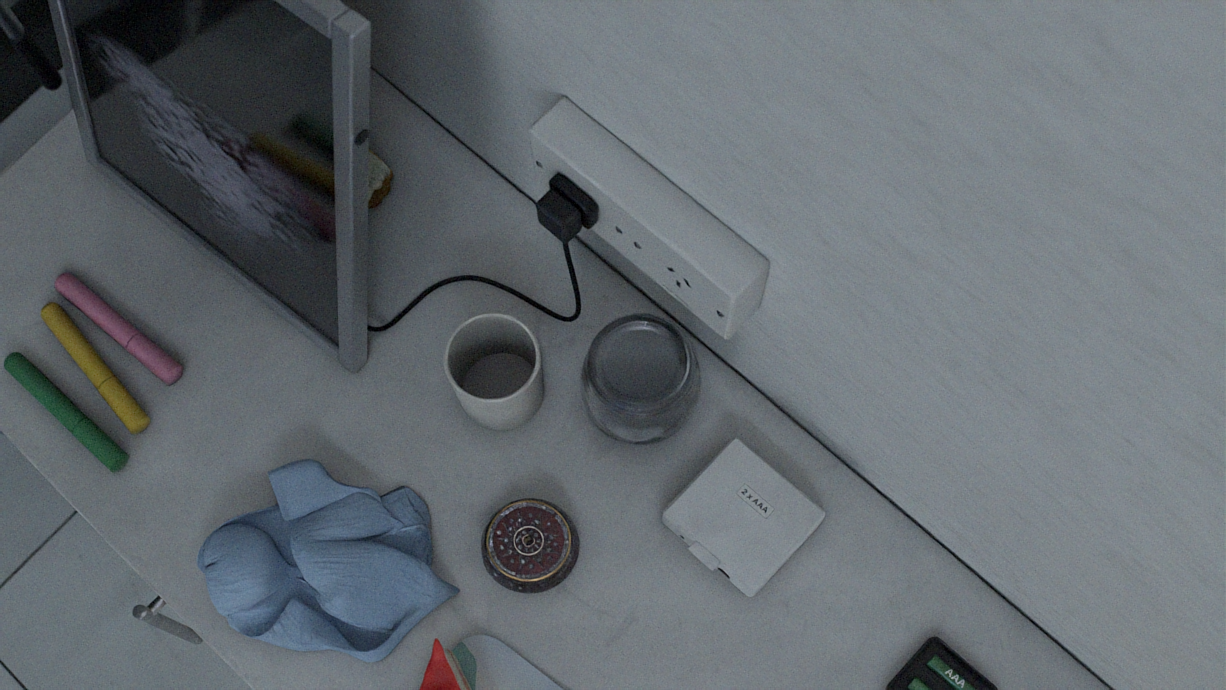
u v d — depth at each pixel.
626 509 1.139
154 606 1.196
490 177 1.223
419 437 1.159
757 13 0.700
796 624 1.111
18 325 1.193
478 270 1.199
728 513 1.106
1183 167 0.545
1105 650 1.040
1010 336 0.769
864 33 0.643
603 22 0.839
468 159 1.229
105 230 1.217
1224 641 0.864
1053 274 0.684
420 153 1.231
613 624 1.114
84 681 1.896
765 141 0.806
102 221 1.219
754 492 1.110
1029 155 0.620
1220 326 0.609
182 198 1.160
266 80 0.932
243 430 1.163
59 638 1.913
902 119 0.677
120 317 1.178
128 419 1.149
